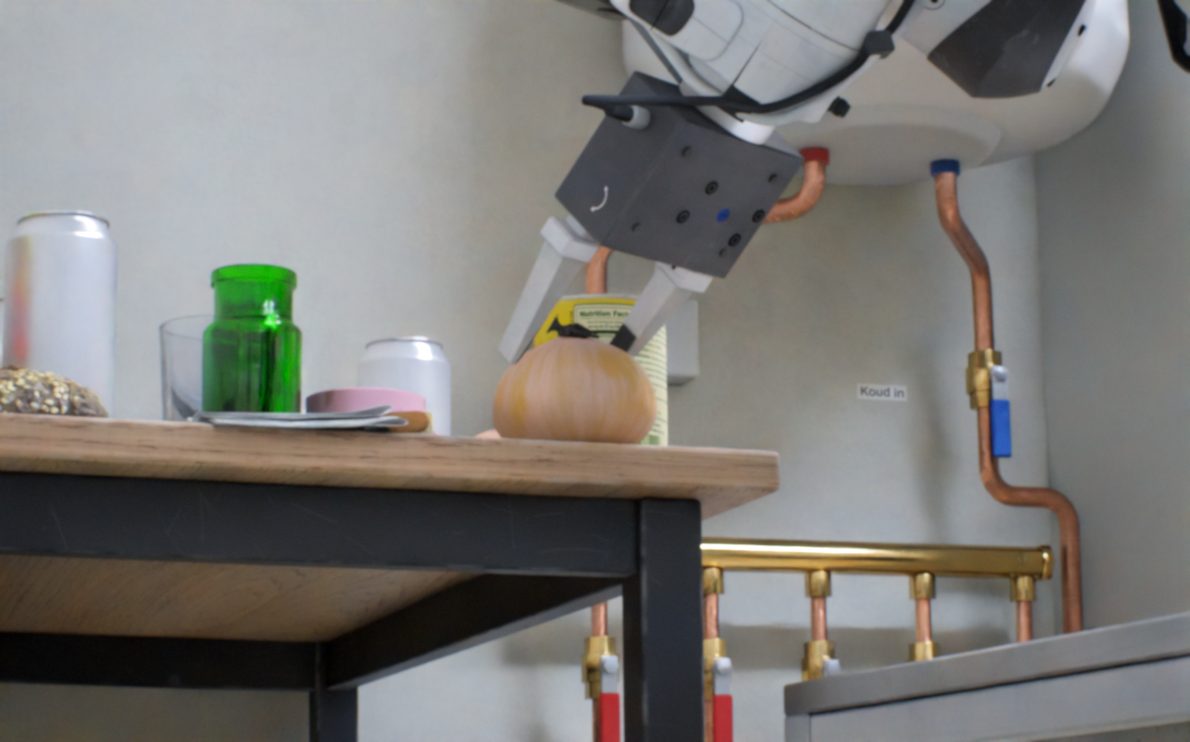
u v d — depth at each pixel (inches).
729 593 90.98
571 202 53.01
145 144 87.63
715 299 93.01
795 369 93.44
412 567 52.59
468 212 90.76
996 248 96.98
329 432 50.76
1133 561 89.21
